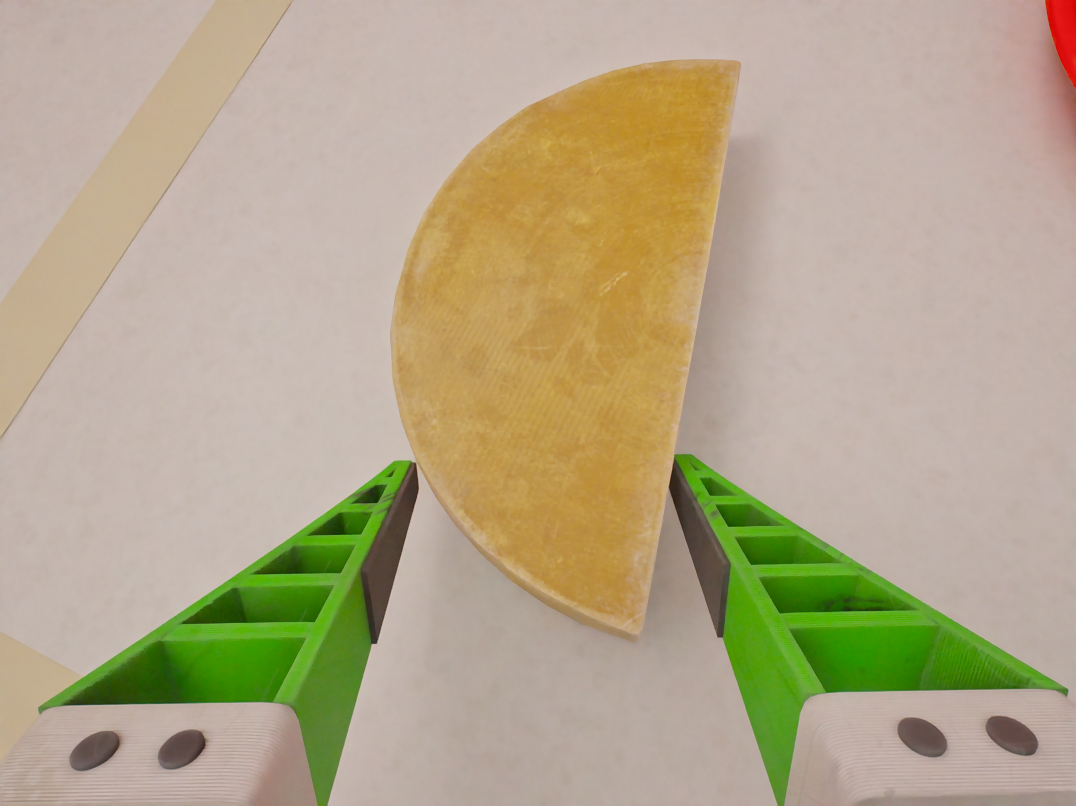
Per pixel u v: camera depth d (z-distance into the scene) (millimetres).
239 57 204
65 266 185
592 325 135
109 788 63
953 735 66
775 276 167
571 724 139
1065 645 136
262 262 181
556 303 137
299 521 157
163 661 85
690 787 133
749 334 163
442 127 190
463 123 190
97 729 70
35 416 171
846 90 183
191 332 176
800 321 163
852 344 160
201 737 68
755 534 106
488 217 147
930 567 143
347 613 93
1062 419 150
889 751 65
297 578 97
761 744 87
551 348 134
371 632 104
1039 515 144
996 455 149
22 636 154
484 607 148
